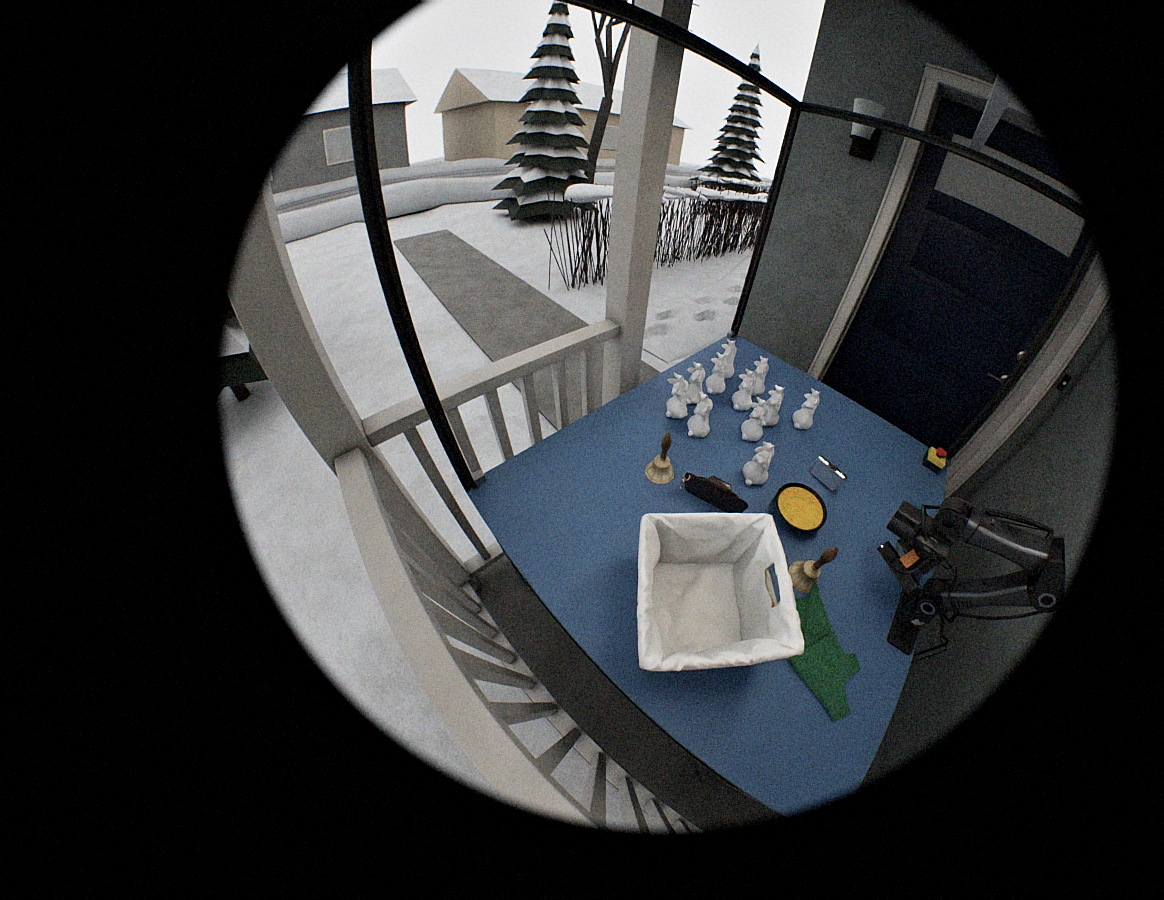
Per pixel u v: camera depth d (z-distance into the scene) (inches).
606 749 30.35
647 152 28.65
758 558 22.77
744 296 56.69
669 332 125.96
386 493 24.85
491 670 19.61
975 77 29.00
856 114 33.18
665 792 26.52
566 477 32.93
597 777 17.30
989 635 27.01
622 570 26.49
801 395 50.41
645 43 22.49
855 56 39.12
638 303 40.22
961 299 50.15
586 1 13.96
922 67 33.54
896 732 28.00
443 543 34.74
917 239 51.64
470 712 10.92
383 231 14.25
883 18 32.58
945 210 45.93
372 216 13.39
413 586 15.06
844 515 33.83
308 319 15.96
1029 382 42.57
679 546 24.98
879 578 28.00
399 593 14.39
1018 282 41.63
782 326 72.25
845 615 24.99
